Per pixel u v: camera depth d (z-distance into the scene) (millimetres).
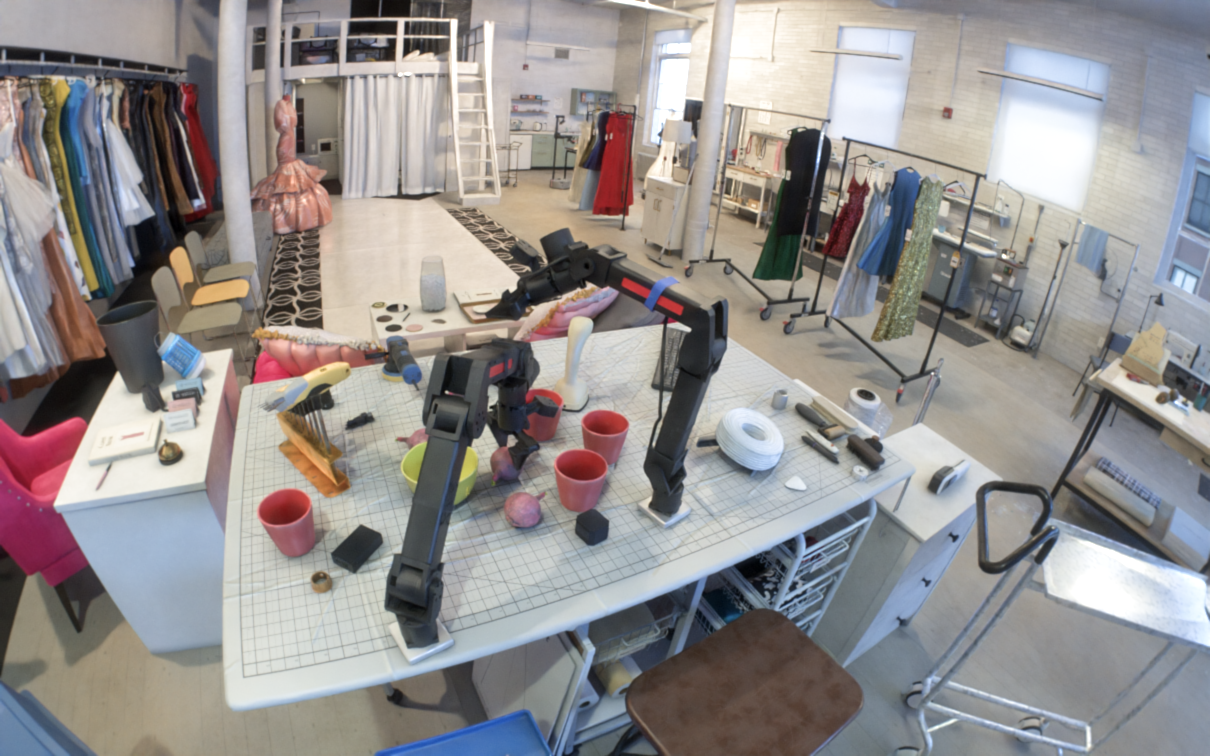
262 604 772
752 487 1215
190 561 1325
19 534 1054
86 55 2465
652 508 1102
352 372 1501
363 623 788
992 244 5514
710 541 1051
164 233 4403
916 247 3510
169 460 1275
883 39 6160
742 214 9510
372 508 1032
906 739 1434
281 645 712
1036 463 3035
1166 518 2096
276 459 1117
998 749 1324
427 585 718
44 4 1894
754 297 5362
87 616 1378
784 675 994
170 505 1226
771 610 1155
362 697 1480
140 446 1286
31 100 1688
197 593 1379
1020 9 4244
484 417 822
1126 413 3904
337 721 1379
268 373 2012
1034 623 1838
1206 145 2807
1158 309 3715
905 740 1431
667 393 1567
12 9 1510
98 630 1349
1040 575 2106
